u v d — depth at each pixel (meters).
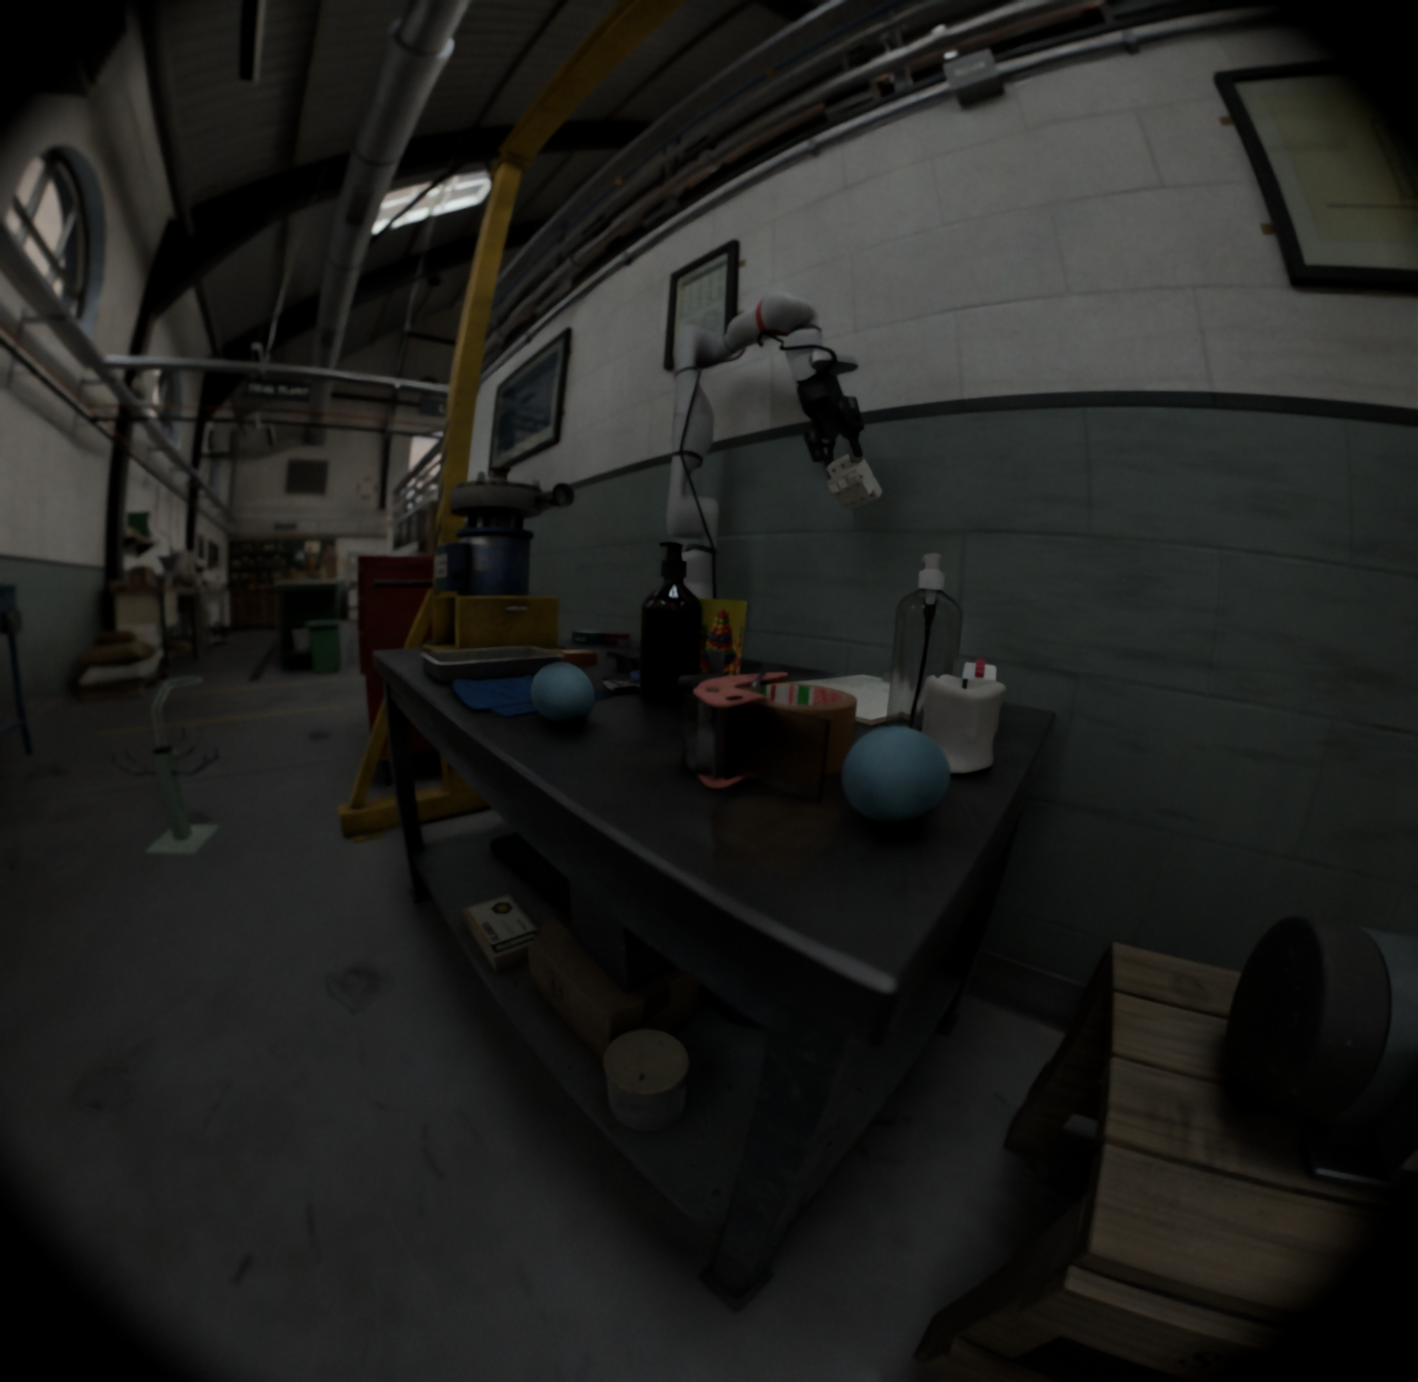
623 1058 0.456
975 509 0.741
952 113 0.545
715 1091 0.488
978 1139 0.453
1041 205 0.509
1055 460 0.625
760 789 0.330
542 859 0.991
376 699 1.555
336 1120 0.409
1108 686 0.607
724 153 0.999
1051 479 0.636
